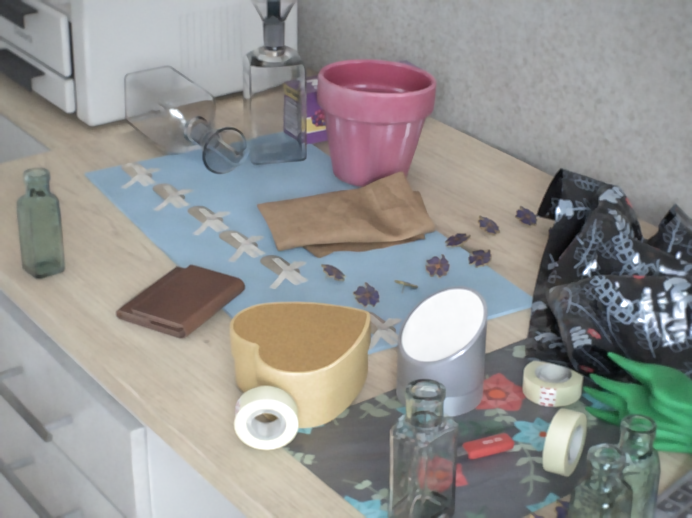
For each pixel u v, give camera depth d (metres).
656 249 1.521
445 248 1.644
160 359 1.427
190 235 1.664
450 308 1.353
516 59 1.885
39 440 1.720
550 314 1.506
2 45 2.184
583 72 1.790
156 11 2.018
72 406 1.598
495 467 1.271
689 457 1.288
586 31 1.767
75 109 2.053
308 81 1.915
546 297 1.512
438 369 1.318
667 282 1.423
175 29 2.047
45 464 1.725
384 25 2.096
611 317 1.424
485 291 1.555
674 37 1.653
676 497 1.207
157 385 1.384
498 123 1.947
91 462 1.596
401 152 1.768
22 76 2.080
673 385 1.282
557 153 1.868
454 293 1.363
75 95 2.066
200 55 2.089
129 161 1.861
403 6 2.049
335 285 1.562
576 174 1.650
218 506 1.591
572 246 1.551
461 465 1.273
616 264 1.526
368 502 1.223
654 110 1.709
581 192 1.636
